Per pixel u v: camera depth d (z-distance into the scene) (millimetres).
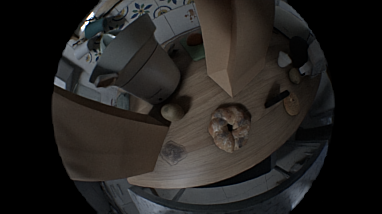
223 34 87
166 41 342
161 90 174
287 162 484
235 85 148
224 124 145
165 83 171
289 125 112
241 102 169
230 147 130
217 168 146
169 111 157
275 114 135
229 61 127
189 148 175
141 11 139
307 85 93
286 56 106
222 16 59
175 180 160
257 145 134
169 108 159
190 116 194
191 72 228
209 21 70
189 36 233
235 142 131
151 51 109
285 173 271
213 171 146
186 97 211
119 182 495
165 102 226
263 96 154
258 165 506
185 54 260
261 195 109
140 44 76
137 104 264
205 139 171
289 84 130
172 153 182
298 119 101
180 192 569
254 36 59
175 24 271
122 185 500
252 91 166
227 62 141
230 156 146
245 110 162
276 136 122
